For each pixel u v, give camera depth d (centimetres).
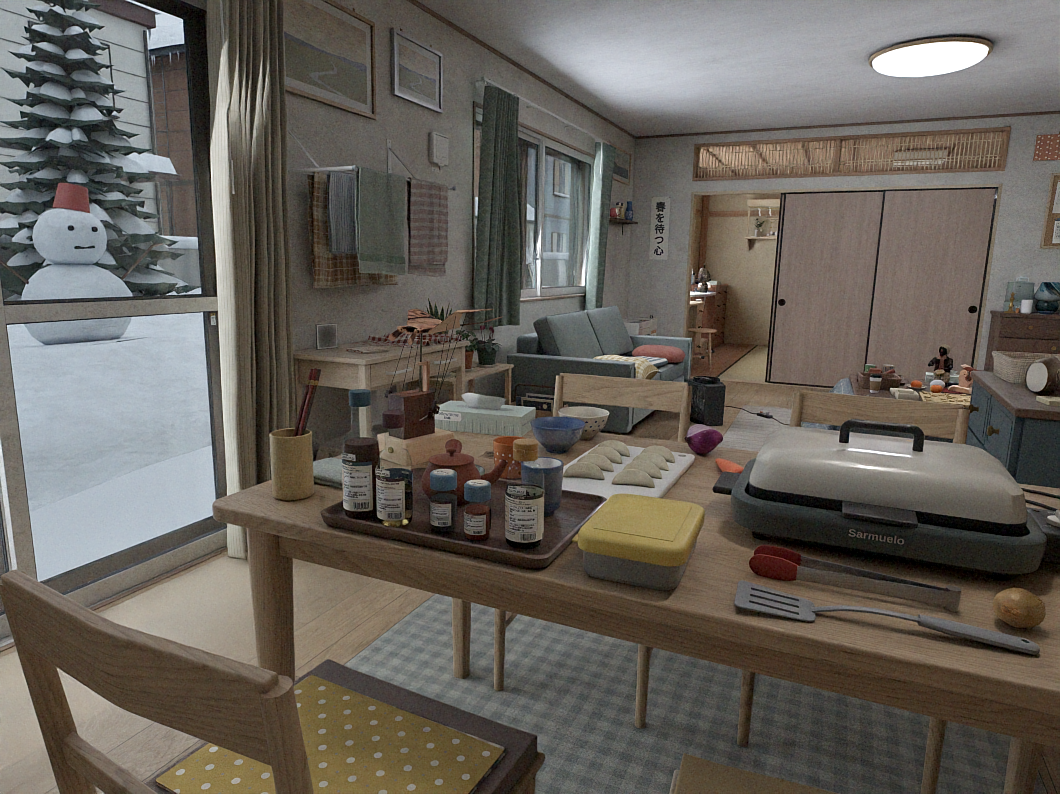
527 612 98.4
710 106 561.2
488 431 164.4
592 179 603.3
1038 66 437.0
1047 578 92.1
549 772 154.0
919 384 419.3
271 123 255.3
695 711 176.1
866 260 633.3
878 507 94.4
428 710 104.4
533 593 90.4
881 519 90.5
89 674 64.8
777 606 81.7
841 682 81.5
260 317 262.5
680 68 455.7
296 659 196.6
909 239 613.5
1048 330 543.8
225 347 245.7
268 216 257.0
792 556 92.3
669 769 155.7
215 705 56.7
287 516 109.4
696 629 81.7
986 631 75.3
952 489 91.5
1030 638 76.8
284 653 121.6
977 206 588.7
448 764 92.2
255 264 260.5
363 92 315.7
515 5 350.2
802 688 186.5
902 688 78.7
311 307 299.9
